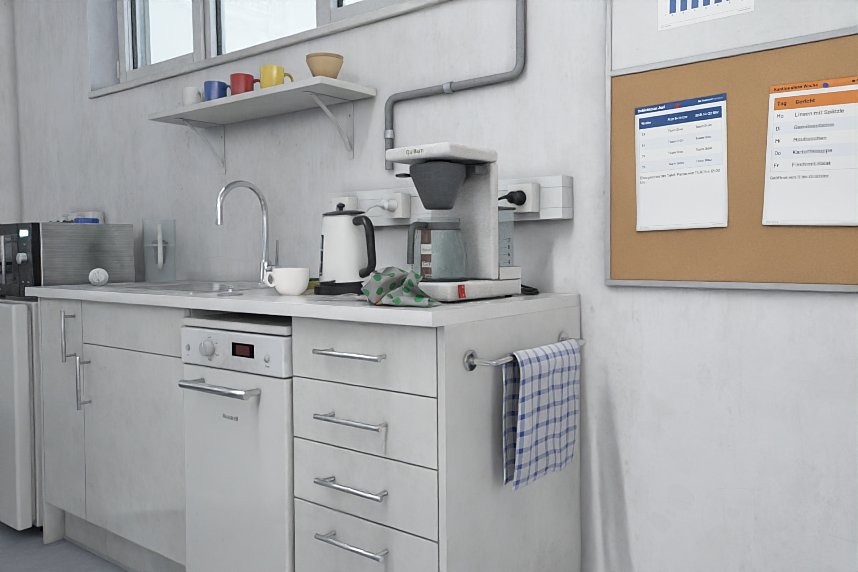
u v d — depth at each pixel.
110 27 3.490
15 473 2.574
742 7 1.578
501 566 1.584
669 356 1.719
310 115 2.477
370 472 1.550
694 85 1.647
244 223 2.730
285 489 1.705
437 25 2.118
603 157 1.806
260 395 1.751
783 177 1.538
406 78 2.200
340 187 2.398
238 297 1.844
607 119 1.777
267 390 1.734
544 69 1.901
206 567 1.918
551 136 1.895
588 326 1.848
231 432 1.830
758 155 1.568
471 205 1.722
